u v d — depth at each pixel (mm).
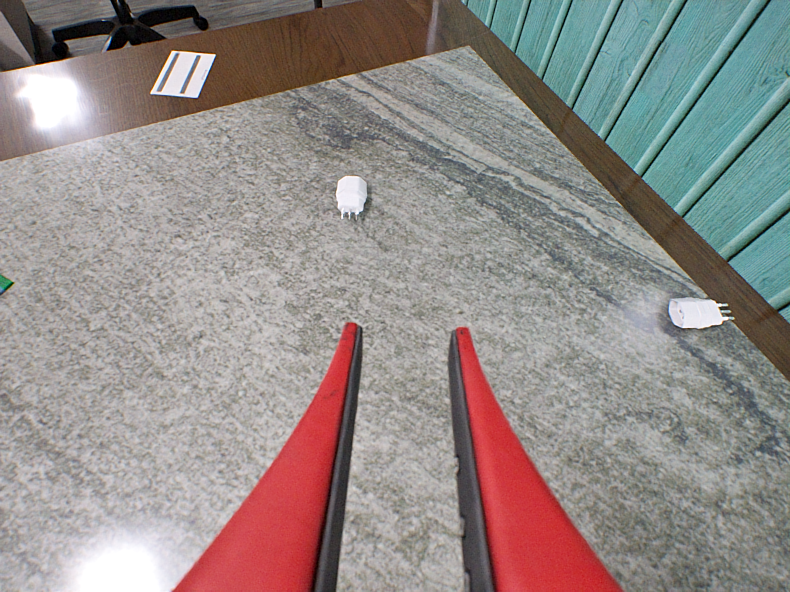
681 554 440
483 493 79
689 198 644
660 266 616
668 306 584
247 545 69
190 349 518
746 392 530
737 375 540
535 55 807
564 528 73
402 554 427
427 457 473
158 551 418
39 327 522
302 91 760
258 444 470
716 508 463
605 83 699
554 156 714
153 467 453
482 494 79
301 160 679
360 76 789
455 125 738
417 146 708
